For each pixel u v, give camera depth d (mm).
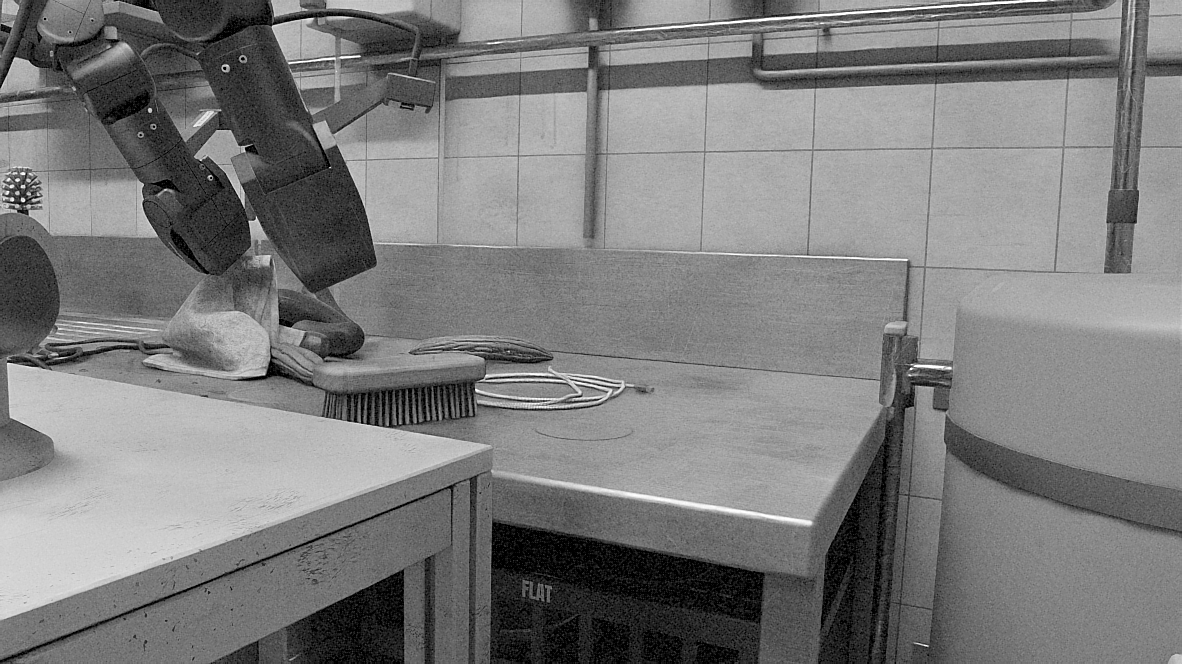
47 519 359
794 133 1114
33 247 418
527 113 1282
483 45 1249
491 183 1319
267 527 365
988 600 681
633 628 693
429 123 1359
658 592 938
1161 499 553
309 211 672
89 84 824
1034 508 635
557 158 1266
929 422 1071
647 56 1193
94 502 385
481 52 1256
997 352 676
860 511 1061
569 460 642
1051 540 620
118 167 1694
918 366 809
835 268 1096
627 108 1212
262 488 417
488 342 1136
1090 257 978
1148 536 562
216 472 442
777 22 1064
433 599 513
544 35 1209
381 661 967
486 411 820
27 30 810
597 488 574
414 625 513
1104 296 601
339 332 1130
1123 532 575
